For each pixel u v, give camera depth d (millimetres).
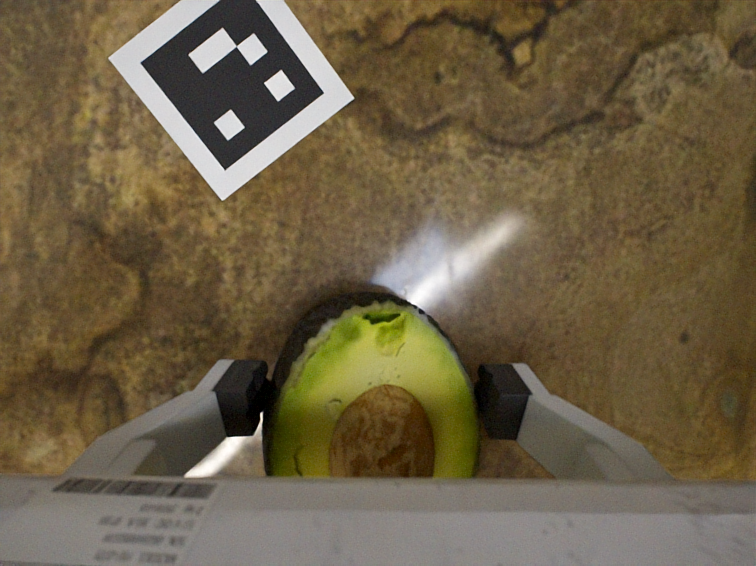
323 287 138
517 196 139
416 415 88
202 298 136
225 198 133
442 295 141
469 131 135
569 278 143
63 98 127
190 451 79
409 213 137
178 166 131
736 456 154
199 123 130
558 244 141
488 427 91
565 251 142
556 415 77
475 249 140
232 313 137
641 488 50
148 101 128
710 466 154
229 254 135
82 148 129
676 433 151
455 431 95
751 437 153
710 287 146
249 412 88
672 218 143
